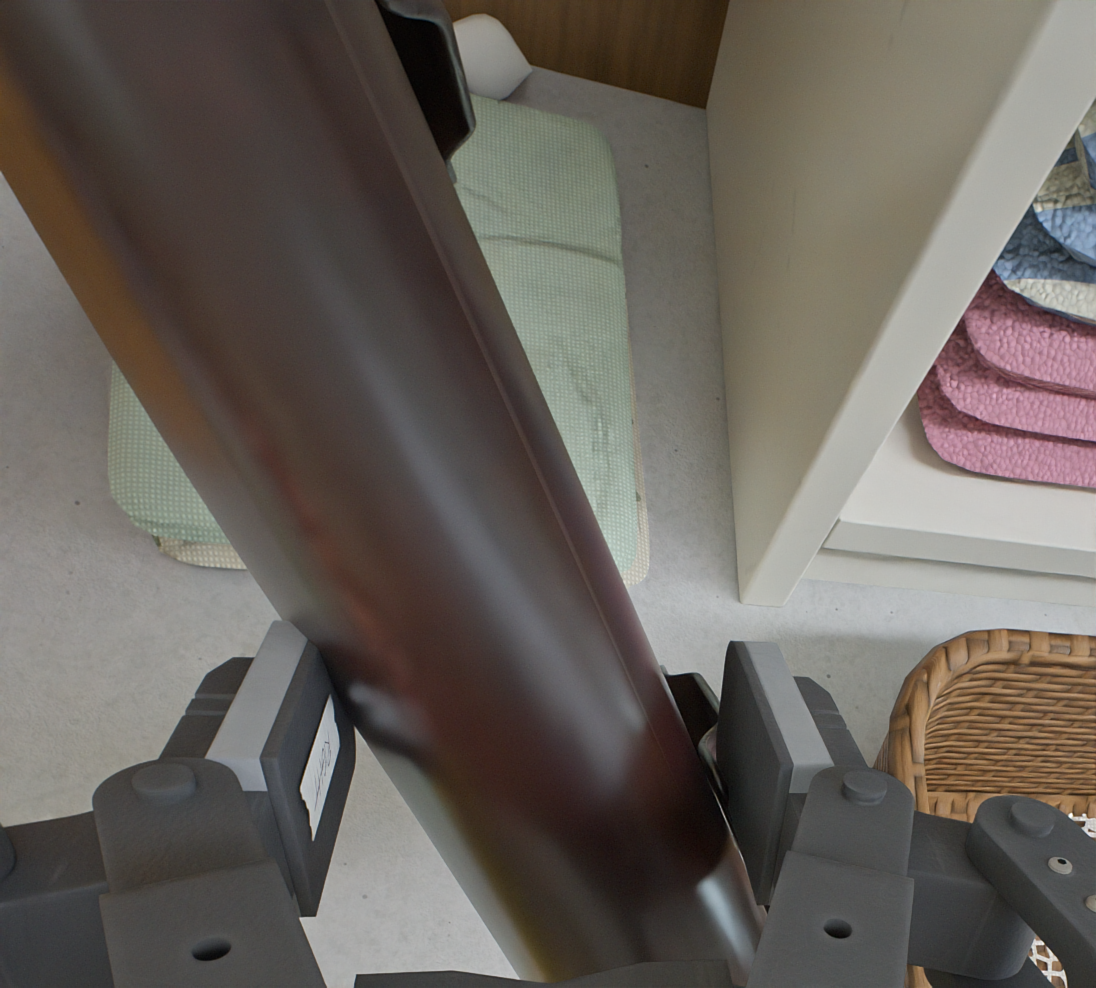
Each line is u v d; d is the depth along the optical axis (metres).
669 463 0.375
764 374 0.333
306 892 0.104
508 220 0.334
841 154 0.259
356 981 0.072
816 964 0.071
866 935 0.074
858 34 0.246
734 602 0.372
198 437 0.096
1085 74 0.177
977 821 0.099
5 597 0.295
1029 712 0.317
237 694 0.101
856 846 0.092
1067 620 0.420
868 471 0.325
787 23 0.302
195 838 0.080
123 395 0.284
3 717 0.288
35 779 0.288
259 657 0.107
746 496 0.358
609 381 0.333
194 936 0.064
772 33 0.318
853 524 0.321
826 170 0.271
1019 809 0.099
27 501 0.302
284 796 0.095
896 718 0.265
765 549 0.336
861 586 0.391
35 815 0.286
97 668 0.299
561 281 0.335
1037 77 0.177
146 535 0.311
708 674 0.362
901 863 0.091
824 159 0.272
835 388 0.267
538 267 0.333
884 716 0.382
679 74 0.412
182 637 0.308
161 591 0.309
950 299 0.227
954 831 0.106
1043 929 0.091
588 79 0.412
